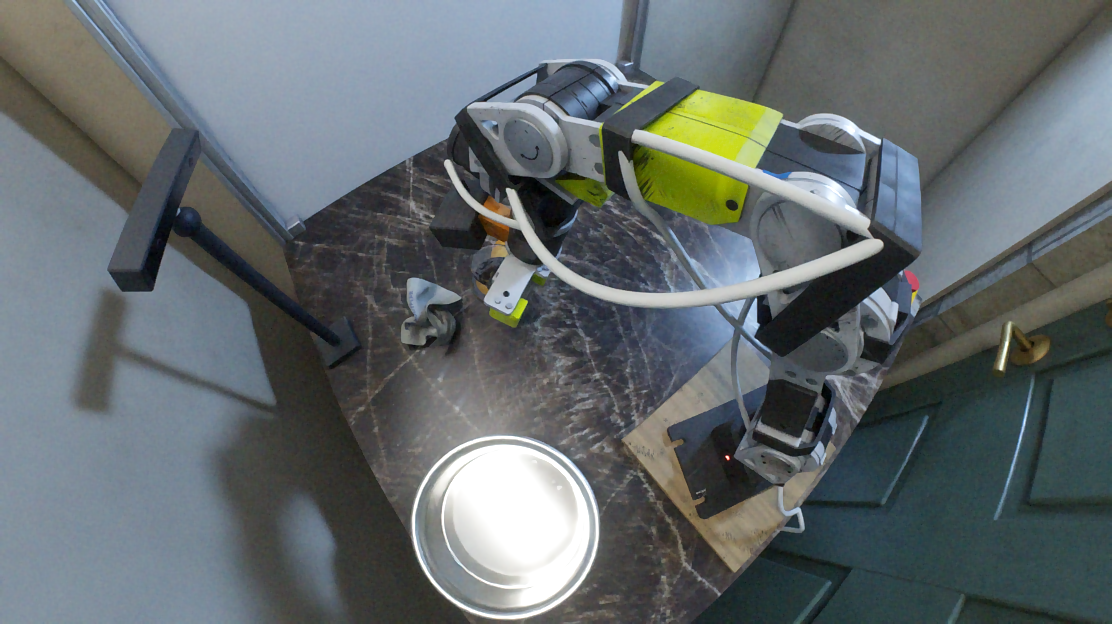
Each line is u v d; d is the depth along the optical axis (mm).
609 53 769
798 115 1655
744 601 452
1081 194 252
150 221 178
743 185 136
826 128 135
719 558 366
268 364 631
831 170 126
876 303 134
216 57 319
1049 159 368
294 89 428
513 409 460
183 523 244
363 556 512
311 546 413
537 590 337
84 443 186
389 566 560
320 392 806
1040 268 300
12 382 143
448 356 492
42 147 233
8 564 91
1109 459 139
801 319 152
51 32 211
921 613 207
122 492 199
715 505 382
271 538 352
